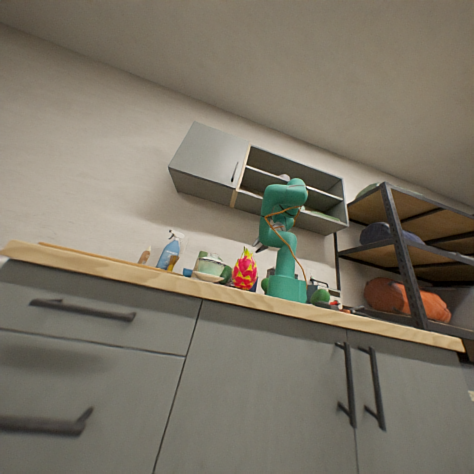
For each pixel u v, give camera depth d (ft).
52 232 2.771
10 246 1.021
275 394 1.115
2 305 0.957
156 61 4.500
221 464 0.923
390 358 1.422
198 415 0.979
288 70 4.096
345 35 3.389
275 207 2.435
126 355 1.005
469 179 5.841
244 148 3.571
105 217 3.082
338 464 1.051
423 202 3.527
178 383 1.061
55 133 3.511
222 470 0.915
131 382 0.964
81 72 4.414
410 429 1.238
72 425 0.771
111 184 3.370
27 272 1.045
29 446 0.790
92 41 4.381
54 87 3.990
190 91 5.041
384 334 1.424
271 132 5.497
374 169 6.208
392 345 1.475
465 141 4.745
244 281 1.437
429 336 1.532
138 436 0.888
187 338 1.117
